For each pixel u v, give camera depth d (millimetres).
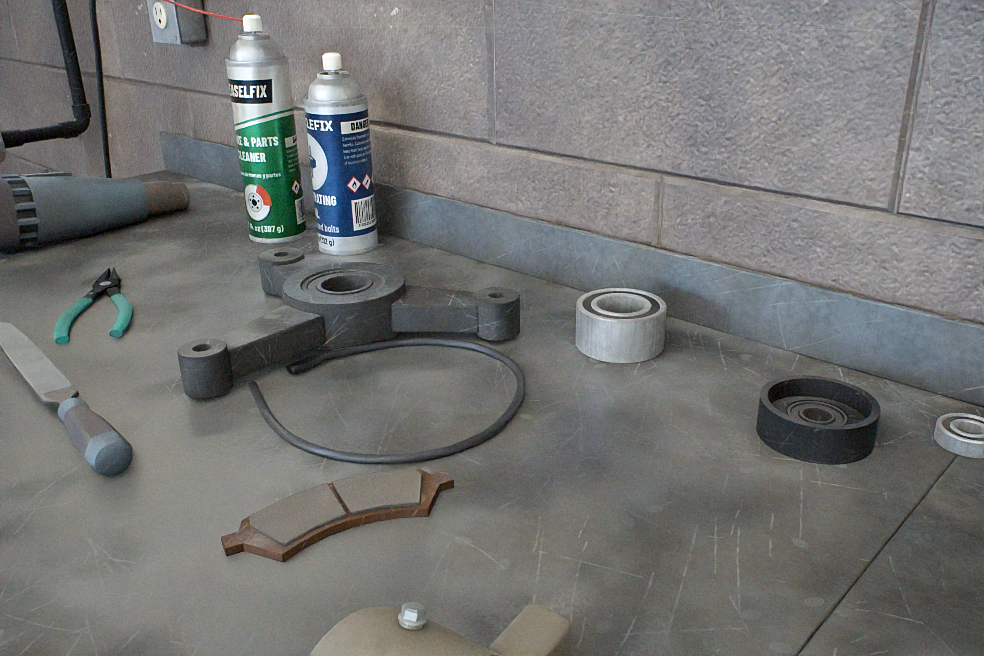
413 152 980
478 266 922
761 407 589
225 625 439
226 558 487
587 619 438
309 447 583
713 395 651
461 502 532
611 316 700
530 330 766
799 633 427
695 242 766
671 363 701
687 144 743
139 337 768
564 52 800
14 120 1759
